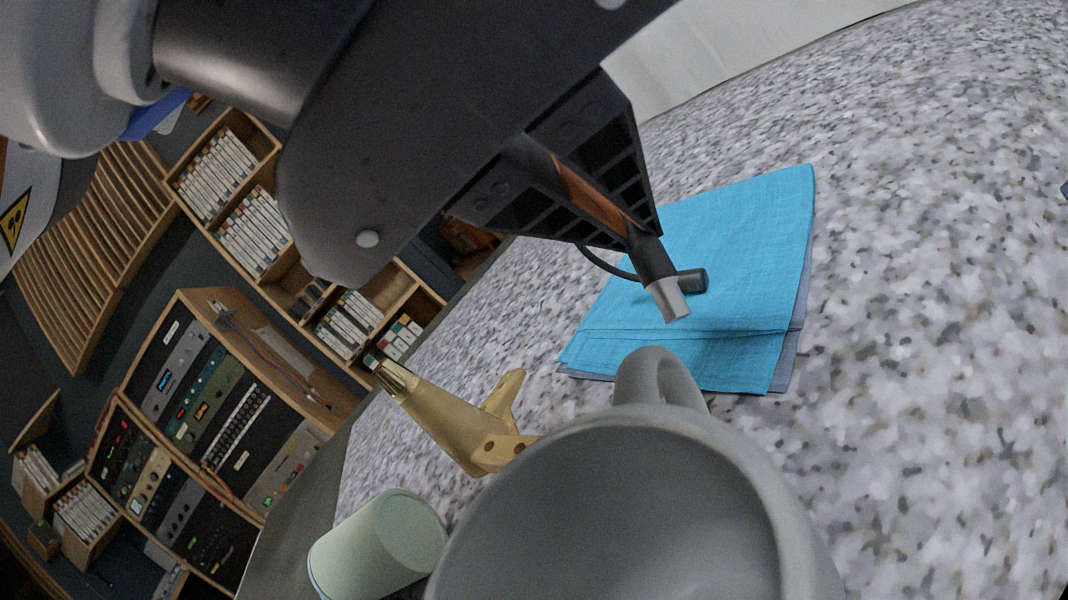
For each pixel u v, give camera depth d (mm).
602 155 92
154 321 1310
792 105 268
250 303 1459
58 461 900
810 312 137
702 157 354
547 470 82
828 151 190
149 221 1209
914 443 64
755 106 333
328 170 64
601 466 82
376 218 78
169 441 911
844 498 75
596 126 78
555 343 317
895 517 56
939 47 114
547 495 84
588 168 94
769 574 73
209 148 1147
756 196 210
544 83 58
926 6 135
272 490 1055
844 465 83
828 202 166
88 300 1073
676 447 66
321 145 58
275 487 1060
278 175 63
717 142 350
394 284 1720
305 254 83
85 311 1059
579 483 85
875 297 110
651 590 94
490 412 278
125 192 1156
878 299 108
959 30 92
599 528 91
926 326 81
